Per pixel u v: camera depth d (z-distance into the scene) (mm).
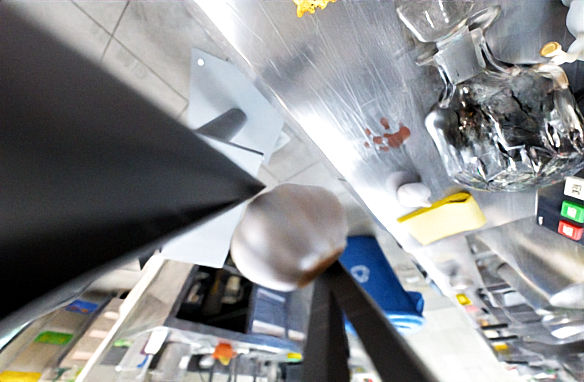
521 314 966
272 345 1129
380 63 200
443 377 2610
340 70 204
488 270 719
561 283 361
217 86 887
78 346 2030
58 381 2126
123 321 1080
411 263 2069
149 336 861
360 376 1768
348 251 1602
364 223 1598
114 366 965
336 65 201
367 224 1607
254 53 195
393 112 234
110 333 1065
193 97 920
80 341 2058
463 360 2602
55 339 2091
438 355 2776
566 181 205
